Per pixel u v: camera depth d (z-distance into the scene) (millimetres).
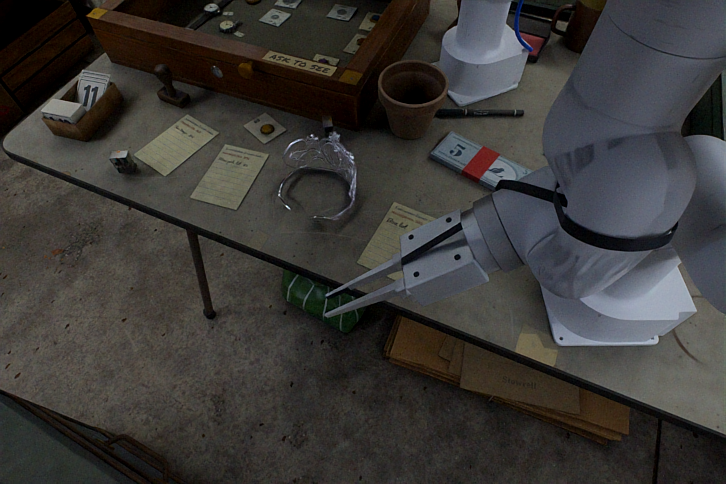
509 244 416
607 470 1159
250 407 1270
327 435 1224
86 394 1302
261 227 703
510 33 833
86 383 1320
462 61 794
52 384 1321
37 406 966
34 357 1368
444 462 1180
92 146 811
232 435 1231
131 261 1546
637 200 295
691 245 376
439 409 1253
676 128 302
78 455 741
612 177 299
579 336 587
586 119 310
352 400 1272
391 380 1300
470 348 1256
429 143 791
